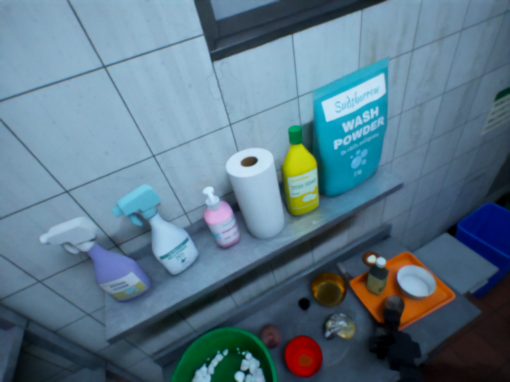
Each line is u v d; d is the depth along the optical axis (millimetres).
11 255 607
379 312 1096
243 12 604
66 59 458
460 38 836
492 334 1561
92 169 578
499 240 1686
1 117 464
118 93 520
